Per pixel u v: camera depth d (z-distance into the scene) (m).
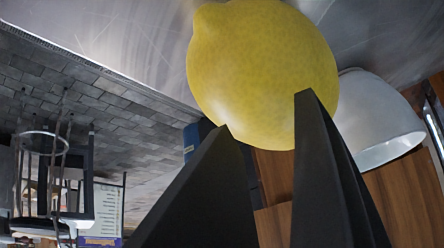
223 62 0.072
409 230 0.481
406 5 0.103
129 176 2.823
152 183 3.200
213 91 0.077
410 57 0.148
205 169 0.051
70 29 0.087
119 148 2.117
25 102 1.274
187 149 1.883
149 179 3.037
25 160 1.979
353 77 0.140
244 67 0.070
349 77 0.141
